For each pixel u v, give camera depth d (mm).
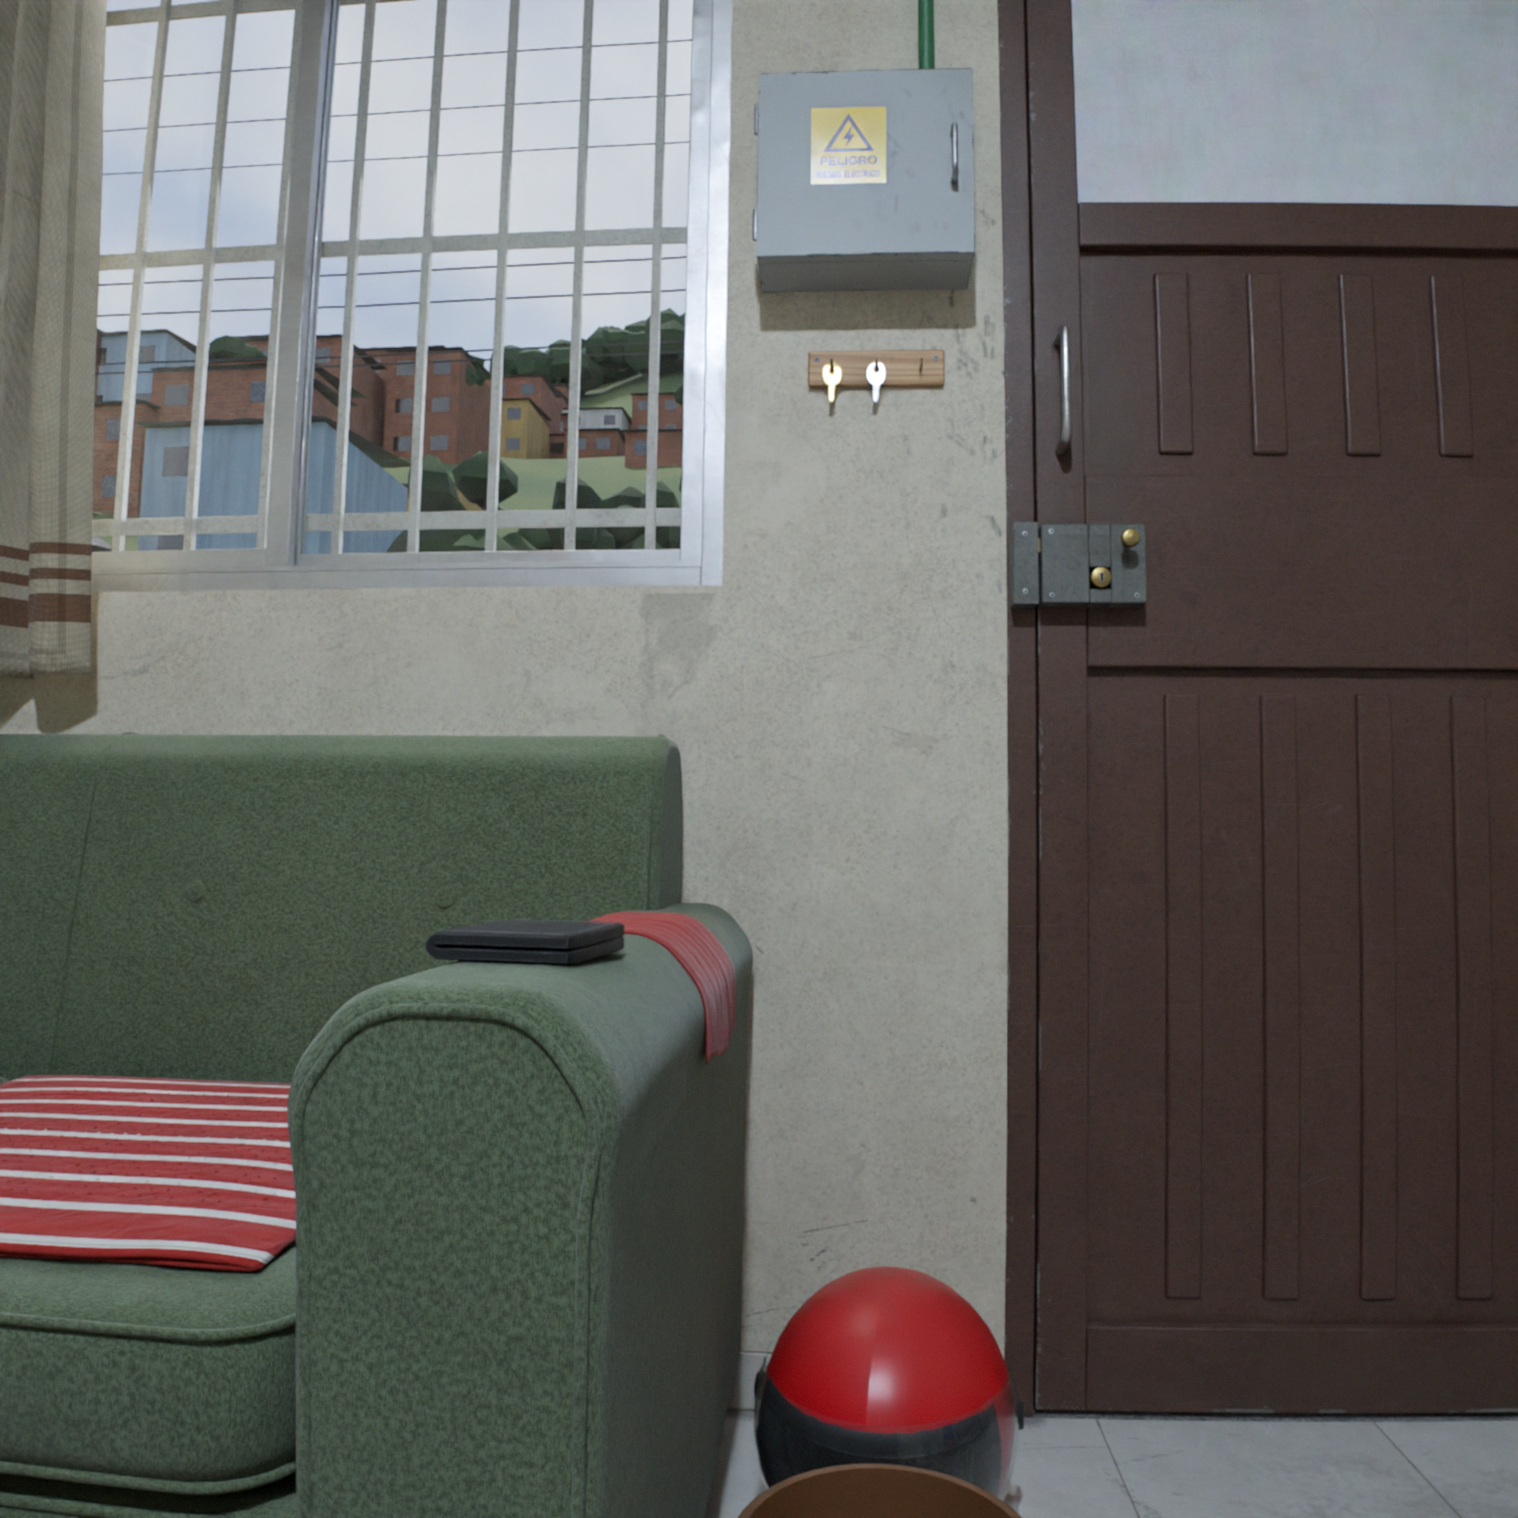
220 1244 653
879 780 1386
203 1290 615
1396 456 1388
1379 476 1373
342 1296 549
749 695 1404
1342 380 1399
